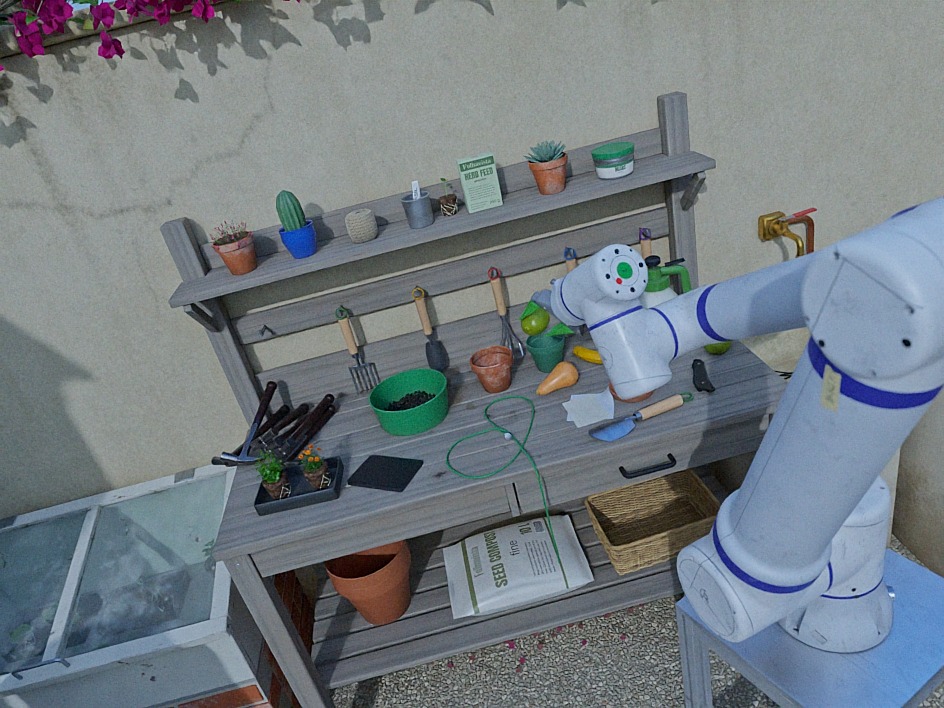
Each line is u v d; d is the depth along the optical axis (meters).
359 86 1.686
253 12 1.582
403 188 1.814
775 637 1.187
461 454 1.643
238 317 1.887
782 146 1.910
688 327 1.146
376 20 1.625
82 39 1.558
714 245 2.018
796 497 0.809
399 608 1.986
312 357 1.998
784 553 0.897
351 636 1.987
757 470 0.863
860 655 1.125
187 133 1.678
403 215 1.814
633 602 1.881
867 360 0.609
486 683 2.087
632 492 2.120
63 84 1.593
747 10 1.734
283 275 1.660
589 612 1.878
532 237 1.927
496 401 1.817
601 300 1.125
